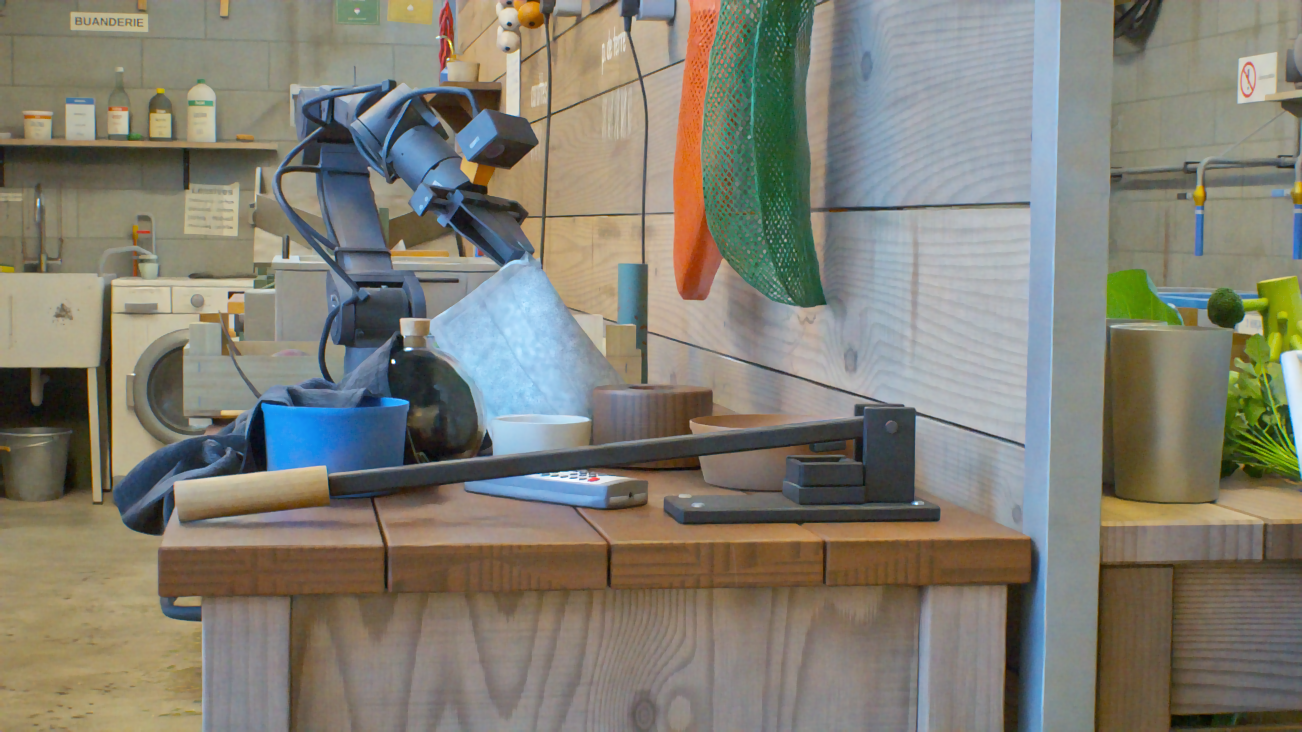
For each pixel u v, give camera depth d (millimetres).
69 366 8063
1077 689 1559
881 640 1574
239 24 8635
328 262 2217
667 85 3122
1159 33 8387
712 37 2462
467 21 6661
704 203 2235
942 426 1804
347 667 1509
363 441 1718
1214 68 7885
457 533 1533
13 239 8541
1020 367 1607
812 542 1530
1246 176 7620
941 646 1561
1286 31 7312
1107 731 1581
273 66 8668
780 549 1526
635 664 1544
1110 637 1577
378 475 1585
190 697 4843
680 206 2461
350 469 1716
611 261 3656
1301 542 1591
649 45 3283
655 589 1515
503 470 1601
